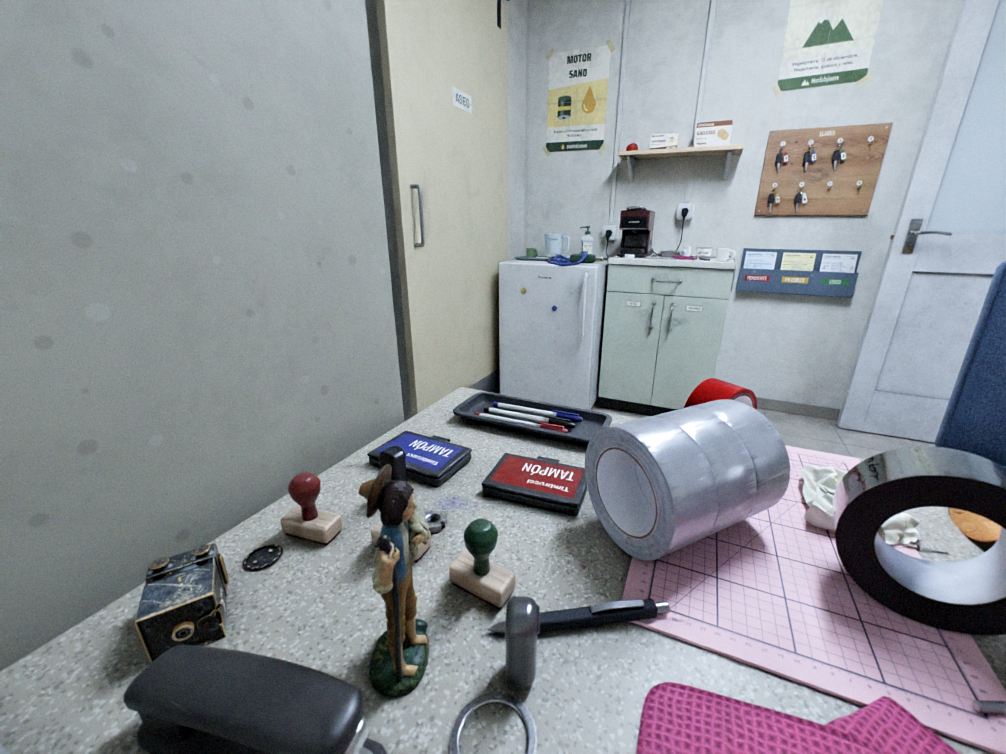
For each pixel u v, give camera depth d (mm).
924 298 1976
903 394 2120
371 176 557
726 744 230
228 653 235
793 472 505
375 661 275
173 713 210
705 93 2166
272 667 222
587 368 2236
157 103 339
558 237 2509
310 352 509
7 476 293
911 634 303
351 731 199
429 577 352
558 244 2525
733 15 2029
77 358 317
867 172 1993
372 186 561
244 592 336
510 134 2406
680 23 2119
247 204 415
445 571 358
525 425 585
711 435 356
